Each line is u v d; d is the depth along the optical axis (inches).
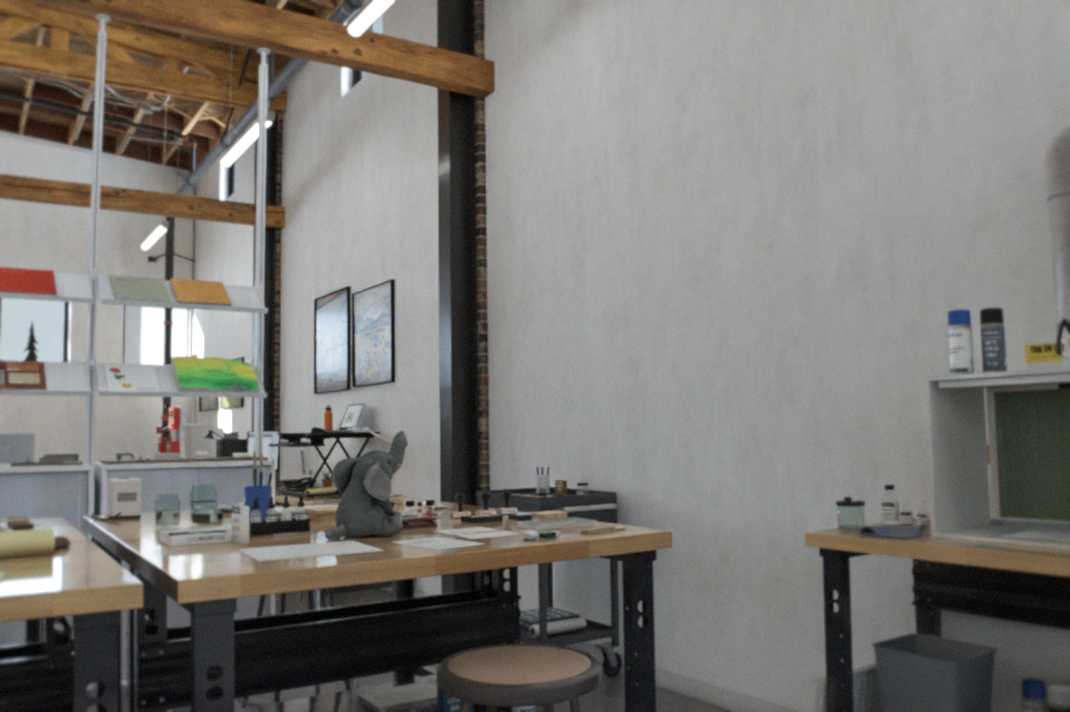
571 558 81.81
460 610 105.05
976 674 98.77
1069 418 99.18
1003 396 105.86
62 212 465.76
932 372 119.09
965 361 100.78
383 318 272.17
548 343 197.42
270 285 365.53
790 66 141.27
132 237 484.93
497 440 214.68
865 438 127.79
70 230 467.41
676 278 162.83
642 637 87.58
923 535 100.62
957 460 103.15
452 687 68.64
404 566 72.45
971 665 98.17
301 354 338.61
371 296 280.60
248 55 345.65
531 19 207.19
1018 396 104.30
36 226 458.23
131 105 407.58
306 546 80.59
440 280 221.70
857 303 129.60
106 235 477.42
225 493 169.72
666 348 164.61
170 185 498.28
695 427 157.55
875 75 127.75
